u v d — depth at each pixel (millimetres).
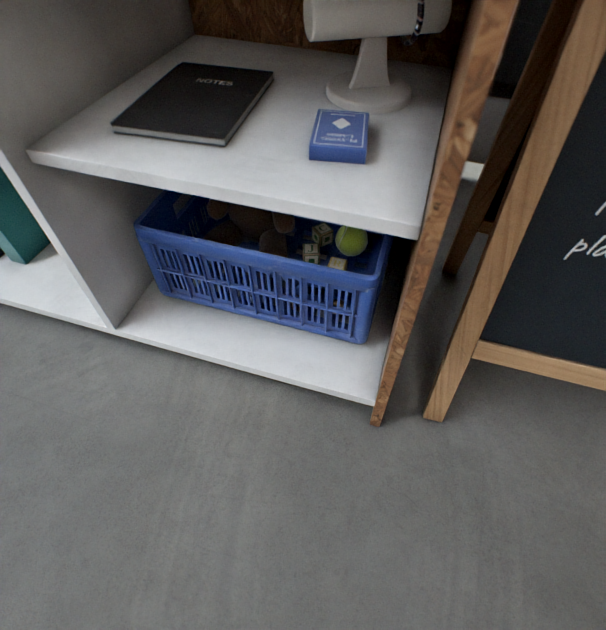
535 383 758
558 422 709
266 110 542
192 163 455
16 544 572
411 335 823
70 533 582
